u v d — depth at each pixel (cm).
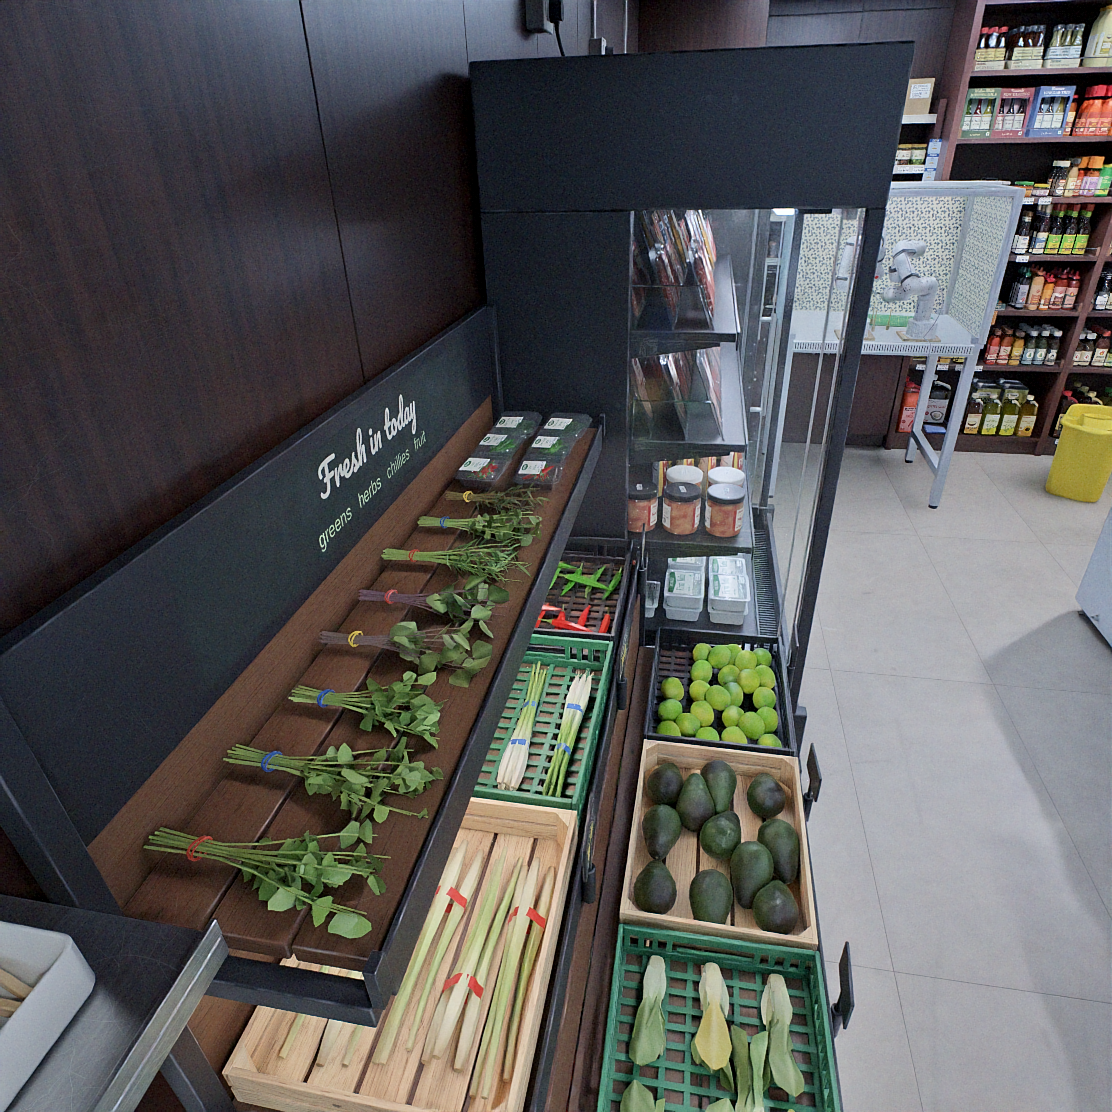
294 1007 51.7
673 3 371.3
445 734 70.7
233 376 70.1
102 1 52.1
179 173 61.0
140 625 55.2
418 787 63.3
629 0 338.0
